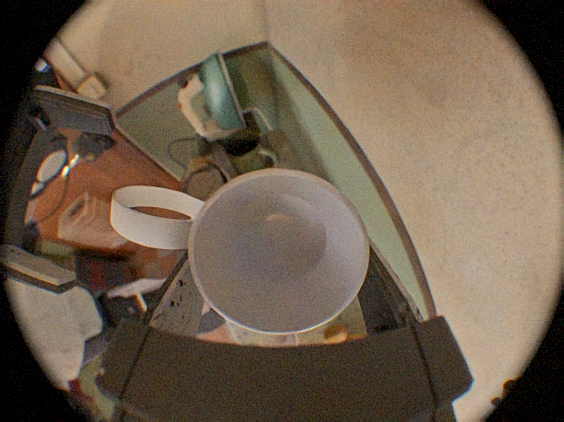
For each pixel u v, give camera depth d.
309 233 0.118
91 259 0.822
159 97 0.397
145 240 0.061
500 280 0.081
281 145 0.507
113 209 0.059
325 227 0.105
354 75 0.185
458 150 0.104
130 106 0.363
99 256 1.041
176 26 0.238
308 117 0.399
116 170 0.532
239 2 0.241
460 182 0.114
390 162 0.206
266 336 0.343
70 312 0.173
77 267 0.660
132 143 0.477
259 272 0.114
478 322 0.105
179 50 0.302
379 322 0.059
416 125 0.139
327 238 0.106
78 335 0.159
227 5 0.239
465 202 0.114
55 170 0.168
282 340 0.360
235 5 0.246
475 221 0.107
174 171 0.729
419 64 0.097
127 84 0.301
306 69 0.288
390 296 0.056
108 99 0.298
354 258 0.081
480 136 0.078
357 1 0.099
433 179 0.147
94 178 0.486
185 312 0.065
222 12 0.253
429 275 0.192
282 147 0.505
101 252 0.979
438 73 0.086
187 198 0.112
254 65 0.442
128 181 0.622
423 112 0.123
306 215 0.113
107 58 0.203
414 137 0.150
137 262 1.310
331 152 0.369
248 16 0.286
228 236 0.102
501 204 0.076
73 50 0.118
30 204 0.137
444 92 0.091
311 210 0.107
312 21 0.181
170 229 0.066
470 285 0.120
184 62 0.341
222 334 1.136
